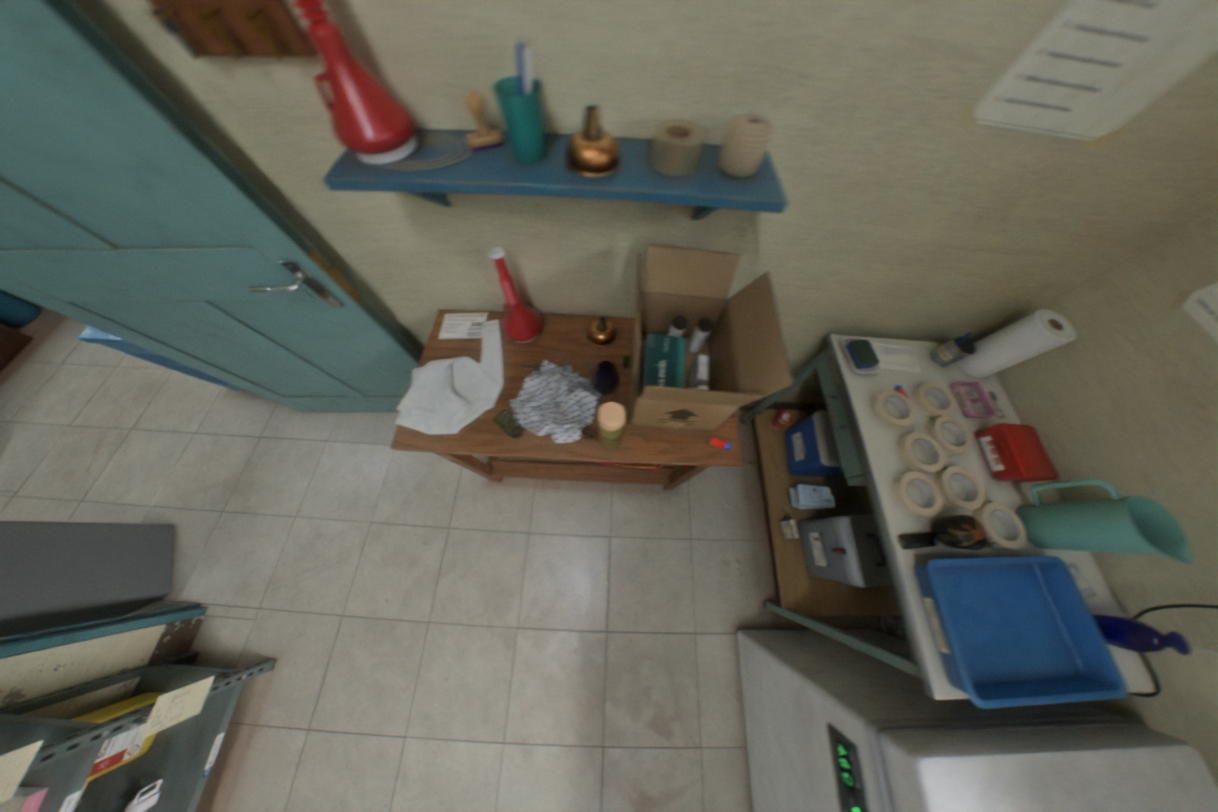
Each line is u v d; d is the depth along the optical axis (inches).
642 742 44.71
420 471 60.48
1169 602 24.85
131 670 39.30
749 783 43.06
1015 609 26.72
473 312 39.60
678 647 50.13
